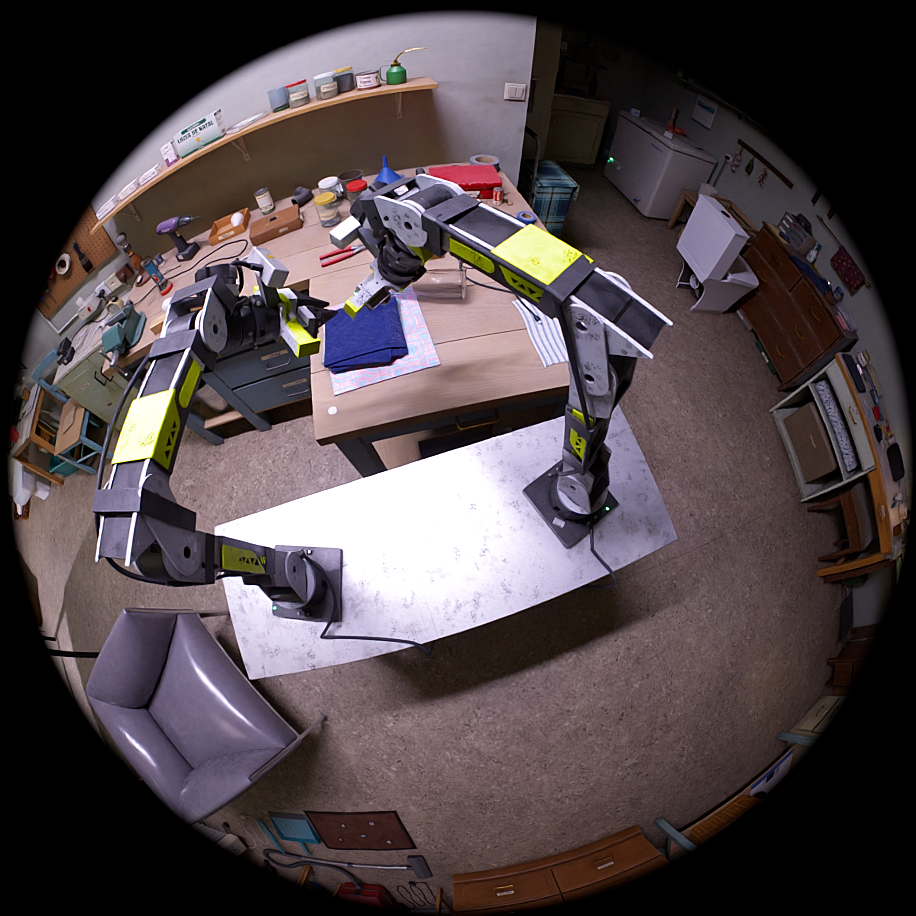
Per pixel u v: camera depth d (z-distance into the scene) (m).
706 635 1.388
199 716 0.825
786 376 1.727
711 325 2.002
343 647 0.603
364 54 0.562
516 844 1.035
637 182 2.218
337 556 0.644
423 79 0.701
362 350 0.781
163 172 0.593
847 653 1.052
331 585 0.578
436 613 0.628
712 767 1.109
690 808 1.010
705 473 1.658
